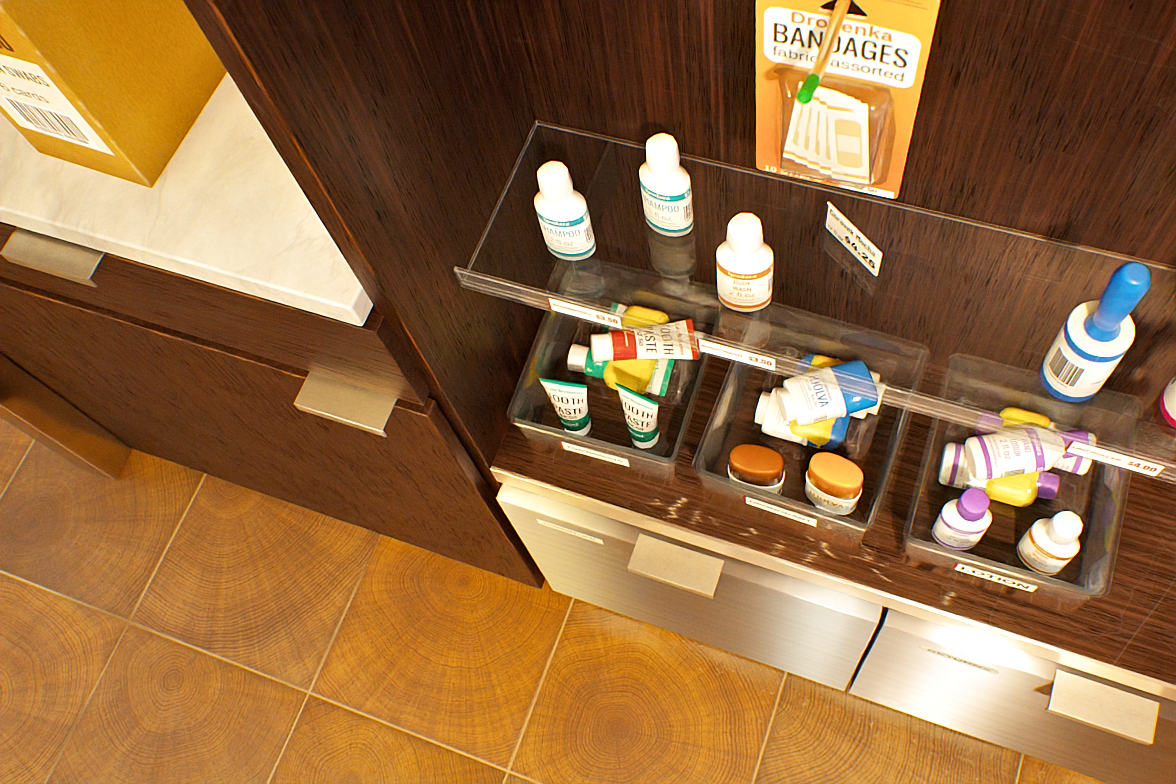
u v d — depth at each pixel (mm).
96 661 1669
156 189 863
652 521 1080
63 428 1637
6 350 1460
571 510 1141
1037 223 850
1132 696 1000
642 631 1581
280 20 588
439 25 757
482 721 1559
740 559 1088
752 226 774
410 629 1626
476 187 893
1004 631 996
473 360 995
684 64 832
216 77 890
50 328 1171
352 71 669
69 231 865
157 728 1615
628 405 1042
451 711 1570
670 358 1101
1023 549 995
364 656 1618
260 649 1643
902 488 1060
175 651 1659
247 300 867
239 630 1659
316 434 1170
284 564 1692
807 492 1040
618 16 810
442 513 1299
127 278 928
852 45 557
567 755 1526
